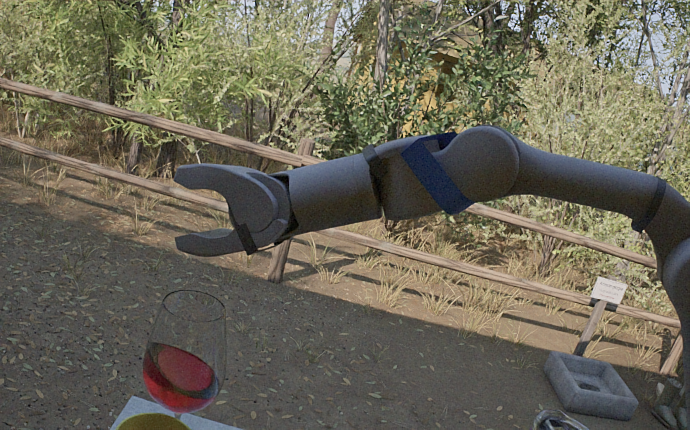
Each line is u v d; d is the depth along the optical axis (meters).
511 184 0.425
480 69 3.675
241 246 0.488
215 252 0.495
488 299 3.244
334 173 0.477
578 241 2.724
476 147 0.425
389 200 0.472
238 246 0.488
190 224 3.379
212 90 3.854
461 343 2.809
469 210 2.698
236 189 0.485
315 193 0.477
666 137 4.103
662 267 0.421
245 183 0.483
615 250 2.735
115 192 3.432
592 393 2.333
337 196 0.473
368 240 2.760
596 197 0.414
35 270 2.230
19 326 1.812
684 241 0.405
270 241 0.485
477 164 0.426
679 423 2.409
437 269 3.831
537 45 5.930
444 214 3.517
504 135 0.421
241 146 2.629
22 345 1.712
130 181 2.695
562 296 2.813
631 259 2.749
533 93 4.168
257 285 2.820
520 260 4.554
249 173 0.524
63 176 3.530
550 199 4.266
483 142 0.423
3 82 2.553
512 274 4.285
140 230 3.016
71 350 1.801
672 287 0.386
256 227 0.483
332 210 0.479
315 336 2.471
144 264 2.647
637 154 4.208
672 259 0.401
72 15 3.342
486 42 6.089
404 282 3.179
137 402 0.648
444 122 3.462
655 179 0.401
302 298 2.821
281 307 2.657
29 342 1.743
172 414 0.649
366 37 5.049
